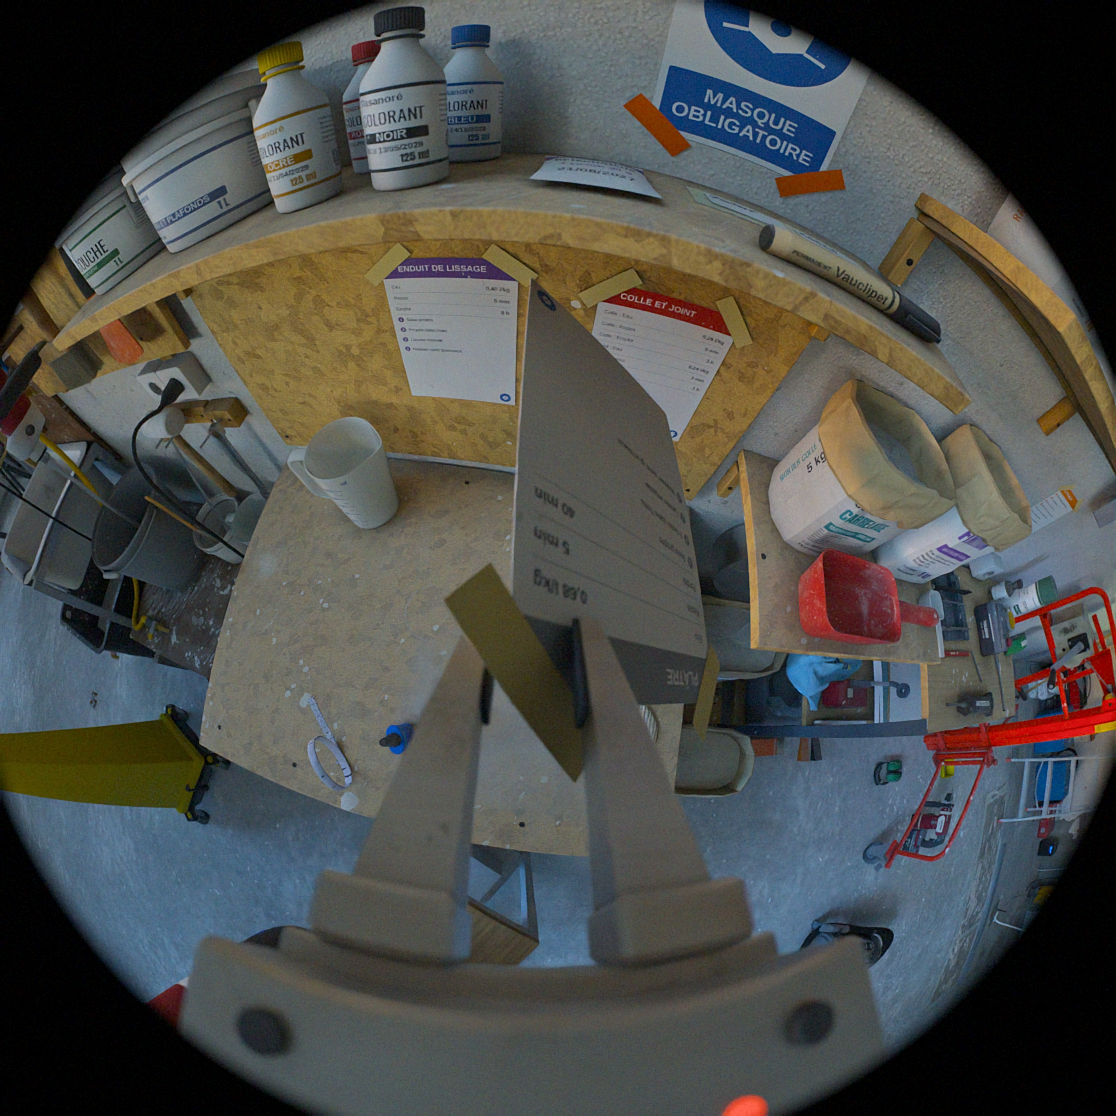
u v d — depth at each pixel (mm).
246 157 90
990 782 1169
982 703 413
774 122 110
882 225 150
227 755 428
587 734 84
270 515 581
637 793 62
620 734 75
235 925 751
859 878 1026
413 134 94
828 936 795
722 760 909
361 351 396
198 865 825
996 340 168
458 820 55
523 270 288
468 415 505
